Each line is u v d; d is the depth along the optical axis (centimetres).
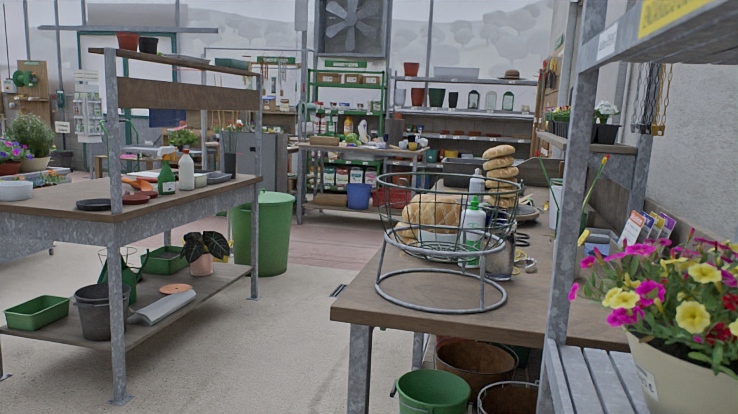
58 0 872.6
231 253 456.4
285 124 812.5
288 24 797.0
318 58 796.2
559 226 86.7
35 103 885.7
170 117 250.4
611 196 205.6
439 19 749.3
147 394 233.5
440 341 205.7
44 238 224.5
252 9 804.7
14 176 392.6
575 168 84.1
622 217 186.1
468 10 739.0
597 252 72.1
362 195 564.3
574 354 85.9
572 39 477.7
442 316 104.6
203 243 326.0
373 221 613.2
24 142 422.1
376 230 568.6
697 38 54.2
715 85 158.4
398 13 760.1
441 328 103.1
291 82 811.8
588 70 75.2
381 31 784.0
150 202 236.8
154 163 870.4
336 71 742.2
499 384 185.8
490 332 101.1
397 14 760.6
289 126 811.7
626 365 82.9
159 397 231.6
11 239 388.0
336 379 254.0
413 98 737.1
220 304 340.8
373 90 786.9
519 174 305.9
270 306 341.4
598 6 79.4
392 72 776.4
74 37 877.9
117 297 217.8
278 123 814.7
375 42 788.7
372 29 758.9
